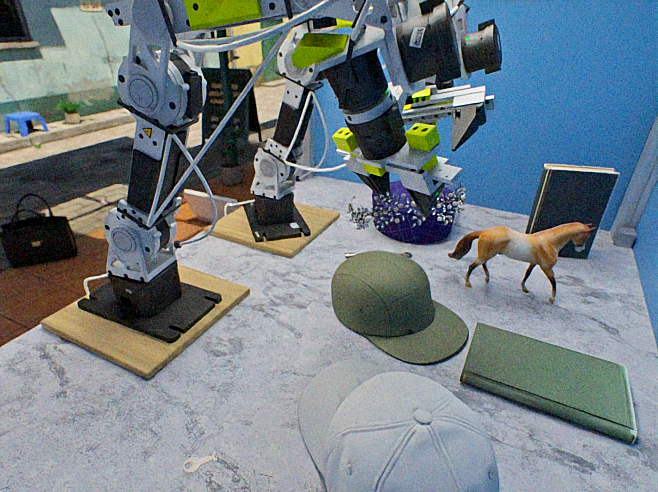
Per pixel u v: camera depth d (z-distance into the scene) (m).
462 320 0.717
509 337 0.657
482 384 0.581
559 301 0.777
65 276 2.442
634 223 0.968
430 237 0.954
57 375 0.600
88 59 5.416
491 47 0.629
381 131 0.463
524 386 0.571
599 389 0.569
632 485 0.475
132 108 0.512
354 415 0.416
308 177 1.326
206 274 0.808
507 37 0.957
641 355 0.657
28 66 4.827
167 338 0.637
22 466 0.481
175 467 0.482
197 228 3.008
